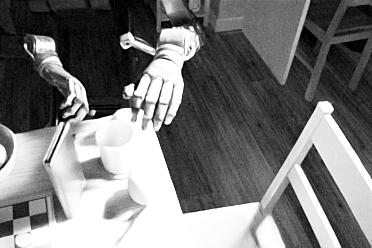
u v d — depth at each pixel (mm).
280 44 2077
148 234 690
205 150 1790
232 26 2531
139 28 2501
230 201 1599
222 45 2413
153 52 756
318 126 812
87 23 1257
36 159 794
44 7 986
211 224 995
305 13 1806
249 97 2073
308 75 2251
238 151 1797
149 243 678
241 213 1039
